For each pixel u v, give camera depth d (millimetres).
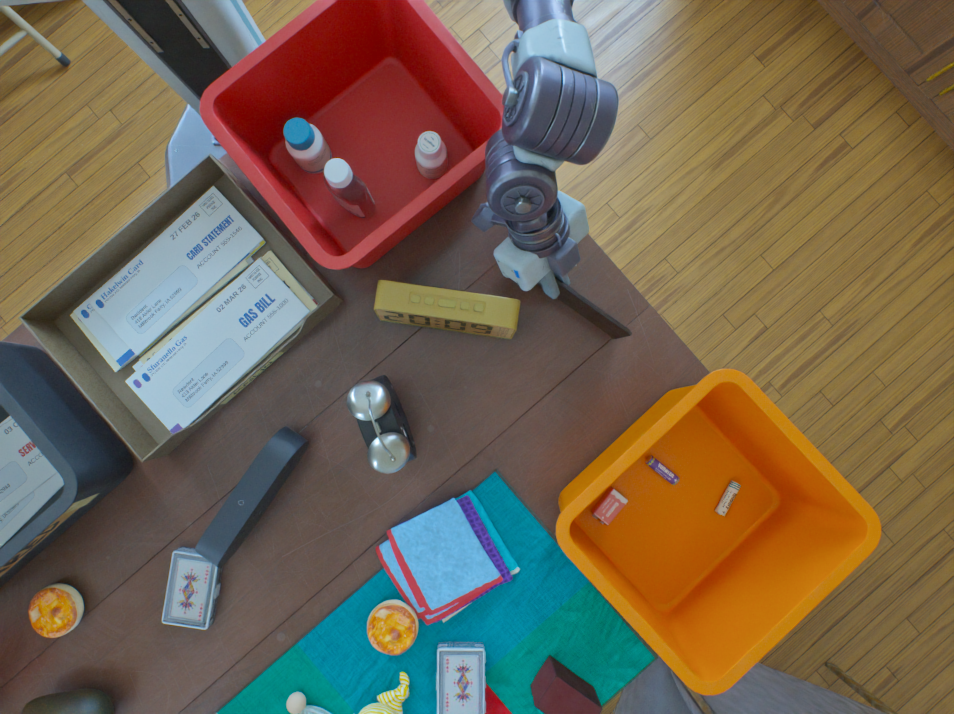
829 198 1553
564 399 773
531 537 764
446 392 773
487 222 655
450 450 770
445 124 782
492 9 1570
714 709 902
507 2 522
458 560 736
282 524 766
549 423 772
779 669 1506
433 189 632
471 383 774
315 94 748
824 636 1510
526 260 605
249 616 761
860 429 1530
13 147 1552
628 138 1558
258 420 771
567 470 770
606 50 1566
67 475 619
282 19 1567
